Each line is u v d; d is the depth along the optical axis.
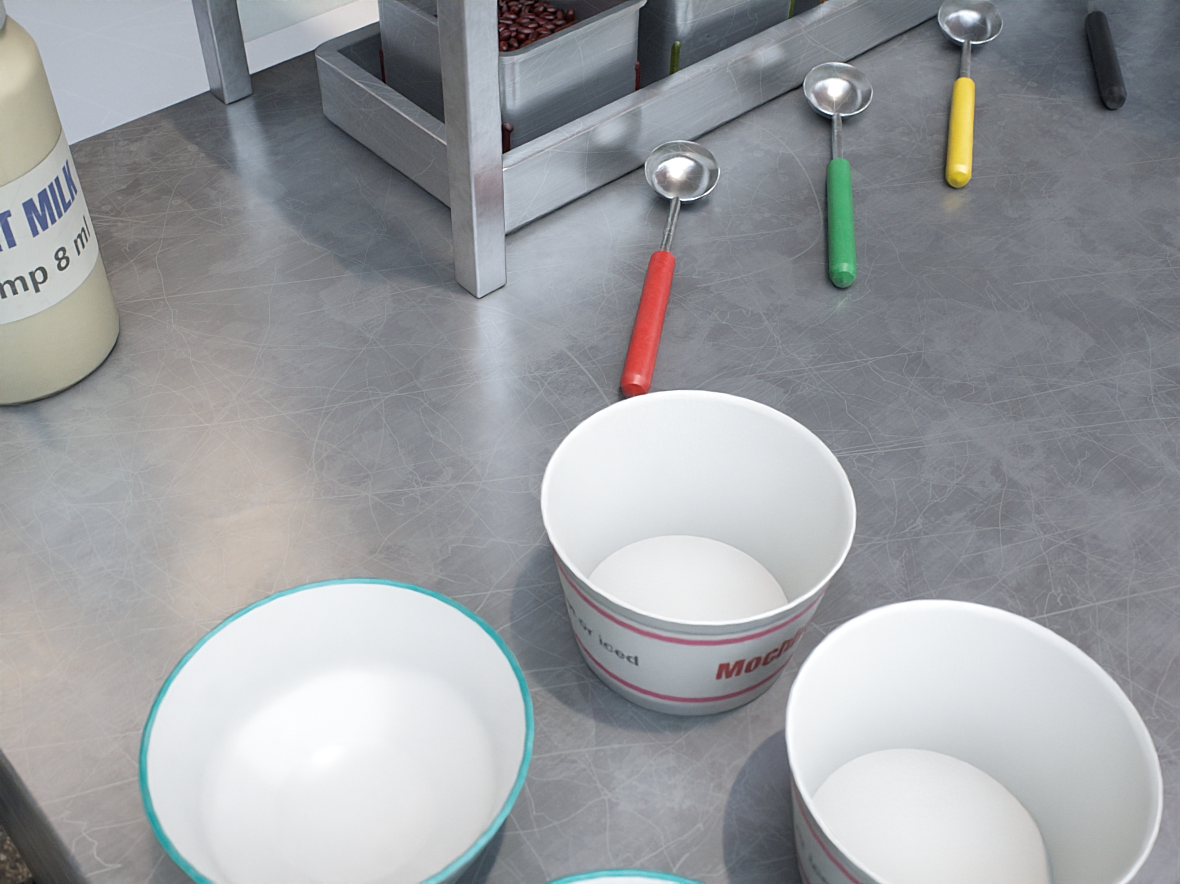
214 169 0.765
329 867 0.459
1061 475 0.603
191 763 0.455
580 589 0.472
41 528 0.574
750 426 0.530
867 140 0.794
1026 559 0.569
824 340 0.667
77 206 0.599
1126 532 0.580
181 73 1.085
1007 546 0.574
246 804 0.467
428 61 0.735
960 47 0.873
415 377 0.644
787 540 0.540
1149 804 0.406
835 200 0.728
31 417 0.621
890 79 0.844
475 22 0.581
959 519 0.584
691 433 0.539
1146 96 0.833
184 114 0.805
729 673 0.483
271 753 0.482
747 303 0.686
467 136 0.618
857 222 0.737
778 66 0.804
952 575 0.562
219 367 0.647
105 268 0.700
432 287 0.692
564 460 0.508
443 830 0.464
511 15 0.783
